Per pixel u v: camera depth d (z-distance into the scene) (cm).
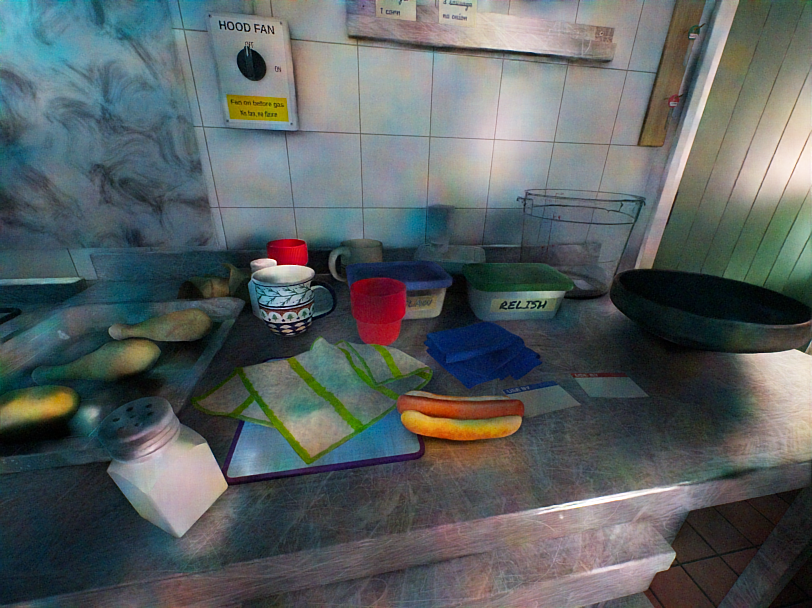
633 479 30.7
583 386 42.9
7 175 62.7
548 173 83.0
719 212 98.7
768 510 127.3
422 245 80.0
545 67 73.4
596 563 28.9
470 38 66.6
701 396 42.1
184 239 72.8
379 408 37.4
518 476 30.7
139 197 68.1
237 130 67.2
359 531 25.8
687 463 32.6
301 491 28.7
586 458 32.8
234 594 24.7
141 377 42.2
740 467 32.3
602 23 72.1
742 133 89.9
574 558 29.2
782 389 44.0
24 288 65.3
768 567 55.1
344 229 79.0
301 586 25.8
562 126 79.1
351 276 56.8
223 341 48.1
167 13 58.1
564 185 85.1
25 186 63.9
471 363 45.8
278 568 24.5
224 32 57.8
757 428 37.2
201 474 25.5
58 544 24.3
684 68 78.4
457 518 26.9
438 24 64.7
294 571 24.9
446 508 27.7
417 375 43.9
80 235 68.8
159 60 60.3
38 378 38.7
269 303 48.7
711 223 99.7
